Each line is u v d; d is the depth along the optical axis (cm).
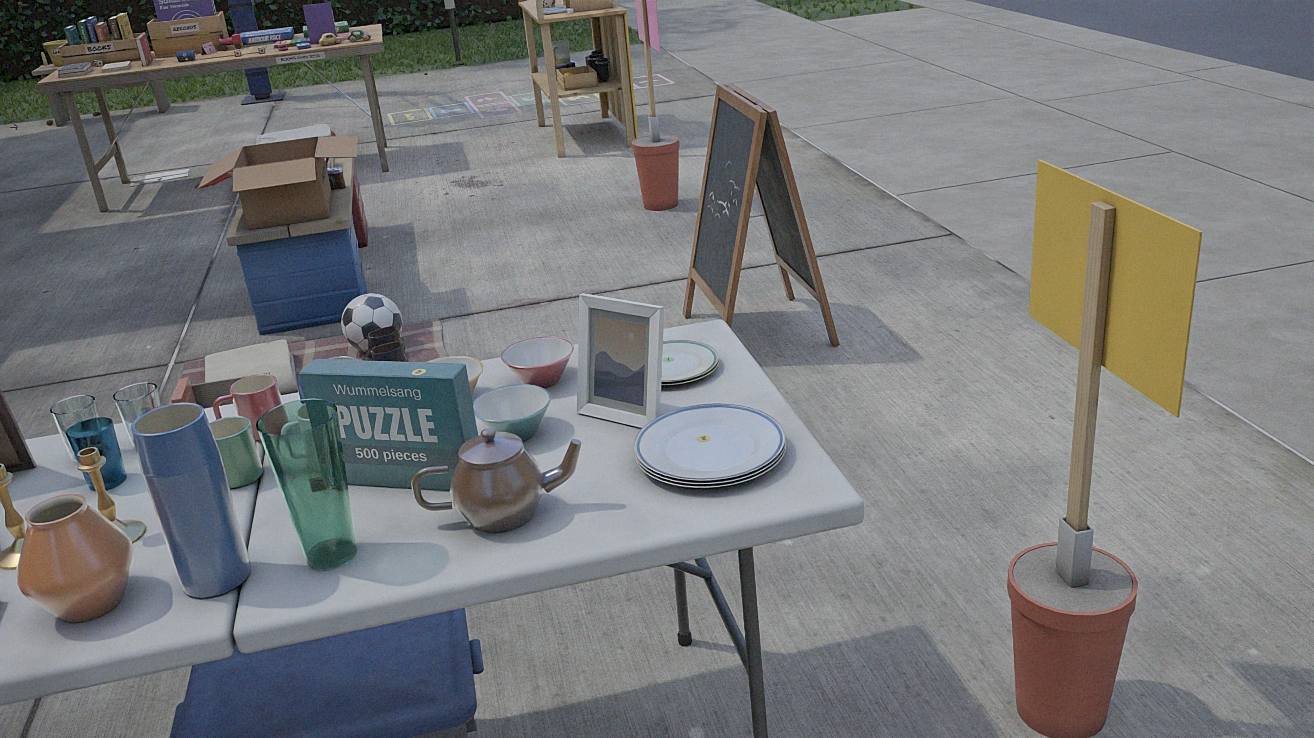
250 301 480.3
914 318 405.1
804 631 253.8
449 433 172.5
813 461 176.3
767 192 398.1
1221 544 269.7
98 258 554.4
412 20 1173.6
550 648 256.0
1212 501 286.2
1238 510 281.7
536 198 584.0
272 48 636.9
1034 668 213.3
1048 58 790.0
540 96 723.3
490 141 707.0
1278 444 307.9
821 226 505.3
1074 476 202.2
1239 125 595.6
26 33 1093.2
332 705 202.6
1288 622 242.9
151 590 159.7
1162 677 231.1
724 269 380.5
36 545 148.2
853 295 429.4
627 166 625.6
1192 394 337.3
